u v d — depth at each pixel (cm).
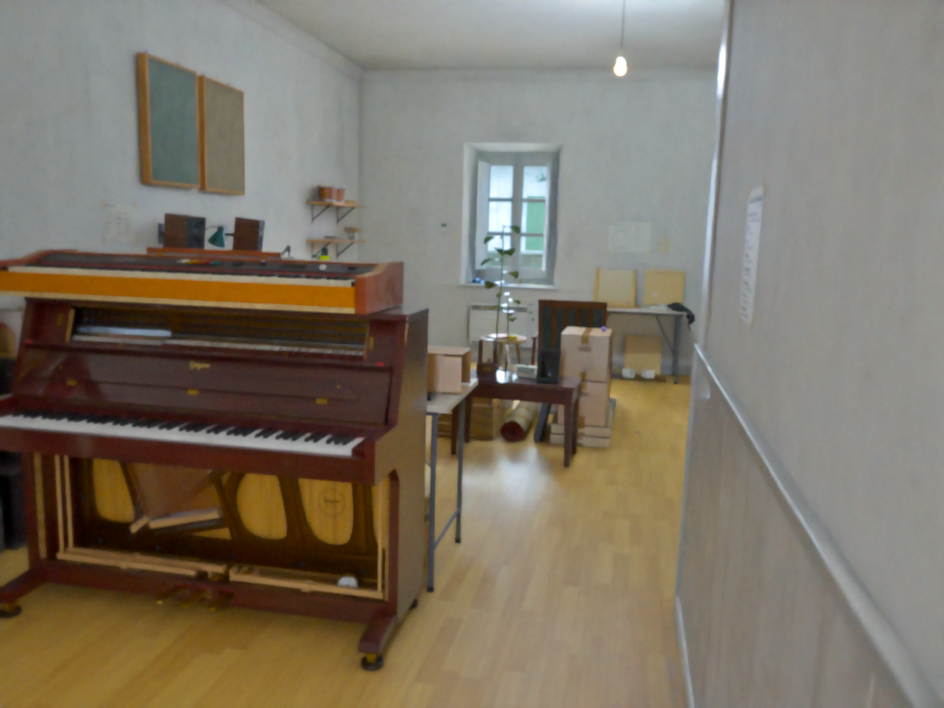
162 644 258.1
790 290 132.5
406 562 268.4
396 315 251.4
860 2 100.4
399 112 822.4
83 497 305.7
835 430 99.8
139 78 459.0
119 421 255.7
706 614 206.3
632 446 521.9
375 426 247.1
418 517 281.1
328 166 755.9
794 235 132.0
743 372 178.2
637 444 527.3
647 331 805.7
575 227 804.4
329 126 752.3
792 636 109.9
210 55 537.0
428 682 241.0
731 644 162.4
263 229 575.2
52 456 291.5
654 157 779.2
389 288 263.9
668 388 729.1
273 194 643.9
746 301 179.5
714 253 254.4
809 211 122.0
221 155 546.3
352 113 810.8
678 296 786.3
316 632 268.8
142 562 286.2
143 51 464.5
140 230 472.2
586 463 479.4
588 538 360.2
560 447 513.9
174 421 257.7
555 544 352.0
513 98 797.4
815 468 108.6
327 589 271.5
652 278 792.2
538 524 375.7
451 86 807.9
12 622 269.3
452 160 819.0
